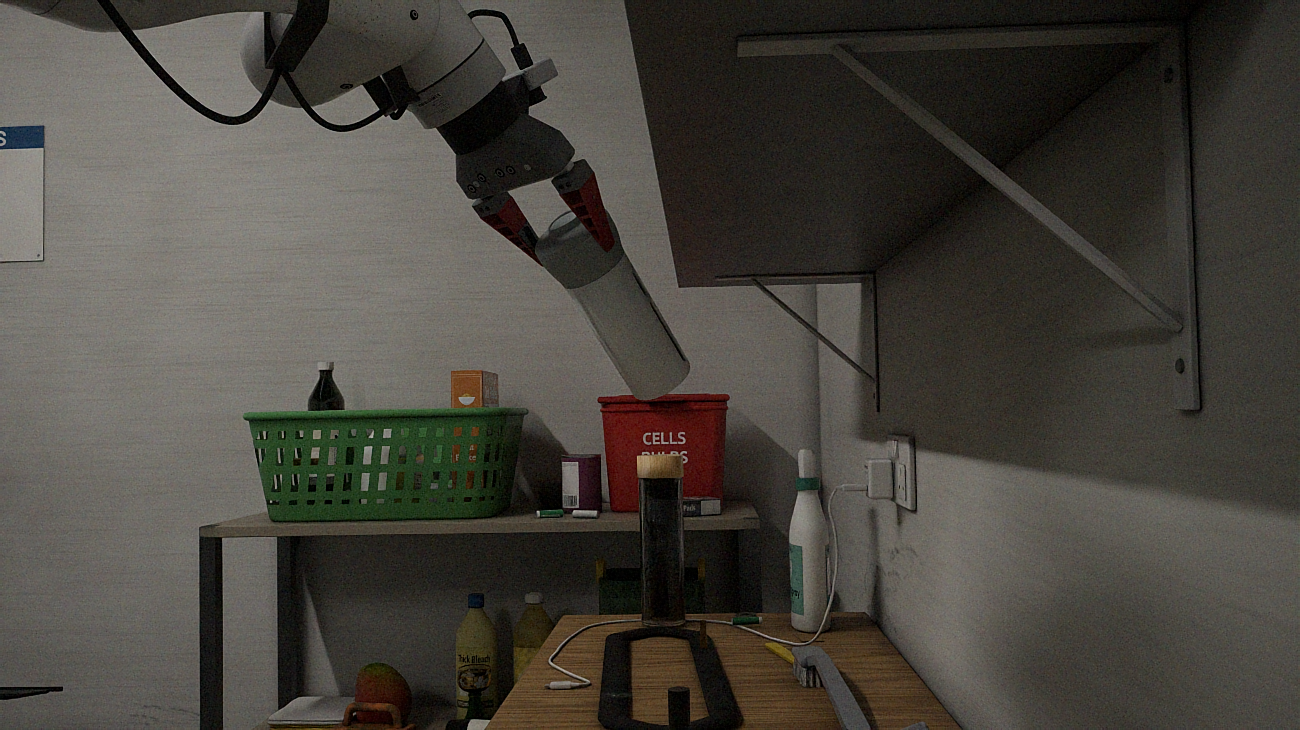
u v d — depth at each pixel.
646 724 1.011
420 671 2.274
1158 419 0.578
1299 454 0.442
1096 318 0.665
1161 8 0.519
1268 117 0.460
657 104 0.664
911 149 0.792
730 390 2.265
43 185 2.353
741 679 1.218
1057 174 0.732
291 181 2.329
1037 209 0.541
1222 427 0.507
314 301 2.316
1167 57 0.546
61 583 2.319
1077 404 0.702
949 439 1.069
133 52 2.358
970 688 1.006
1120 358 0.629
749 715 1.073
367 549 2.290
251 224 2.330
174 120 2.347
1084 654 0.700
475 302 2.299
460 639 2.121
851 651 1.348
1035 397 0.791
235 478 2.310
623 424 2.010
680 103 0.662
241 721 2.288
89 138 2.355
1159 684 0.584
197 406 2.320
